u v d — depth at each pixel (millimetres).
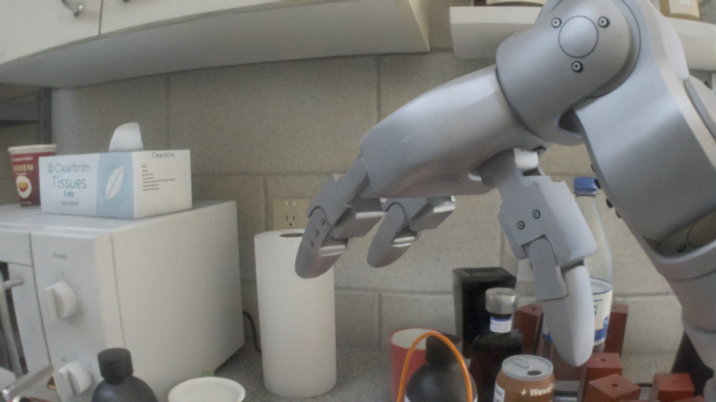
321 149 810
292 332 633
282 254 622
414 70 760
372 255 320
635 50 141
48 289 433
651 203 139
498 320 543
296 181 826
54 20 553
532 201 188
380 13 527
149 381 527
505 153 198
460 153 196
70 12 544
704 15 549
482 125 189
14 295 487
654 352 711
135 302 511
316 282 637
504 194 199
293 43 677
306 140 814
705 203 130
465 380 299
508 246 758
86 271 452
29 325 487
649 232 146
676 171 129
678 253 158
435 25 744
